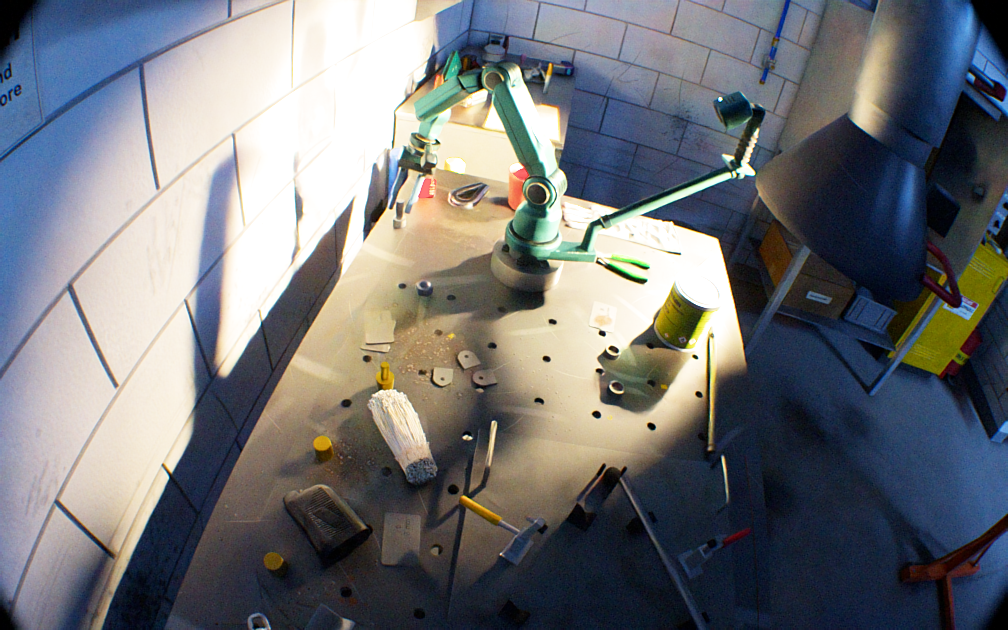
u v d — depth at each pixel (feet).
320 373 2.810
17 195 1.069
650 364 3.256
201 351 2.704
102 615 1.716
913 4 0.984
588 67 7.245
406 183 4.328
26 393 1.282
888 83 1.226
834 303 6.990
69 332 1.523
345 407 2.684
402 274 3.492
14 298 1.164
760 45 6.309
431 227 3.919
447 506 2.386
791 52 6.222
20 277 1.180
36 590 1.229
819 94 5.864
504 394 2.918
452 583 2.114
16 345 1.205
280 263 3.508
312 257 4.077
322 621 1.782
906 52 1.107
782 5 5.738
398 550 2.175
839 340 8.533
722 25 6.268
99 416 1.789
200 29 1.777
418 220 3.961
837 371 7.884
